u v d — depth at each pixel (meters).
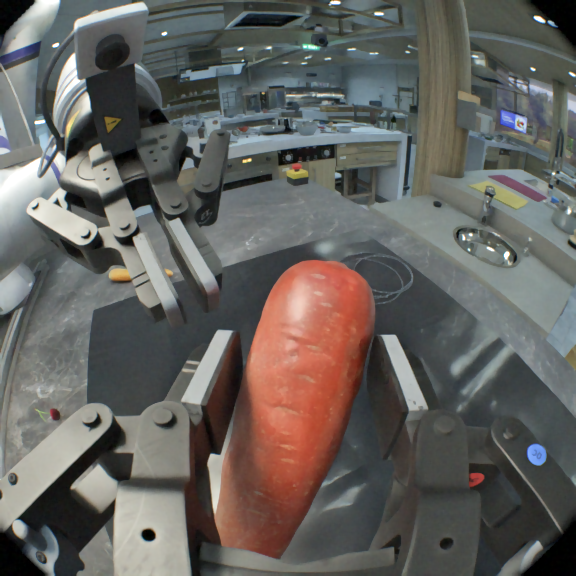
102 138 0.109
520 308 0.620
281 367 0.078
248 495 0.069
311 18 2.377
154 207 0.133
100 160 0.112
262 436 0.074
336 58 5.898
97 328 0.526
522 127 3.699
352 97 8.906
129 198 0.126
